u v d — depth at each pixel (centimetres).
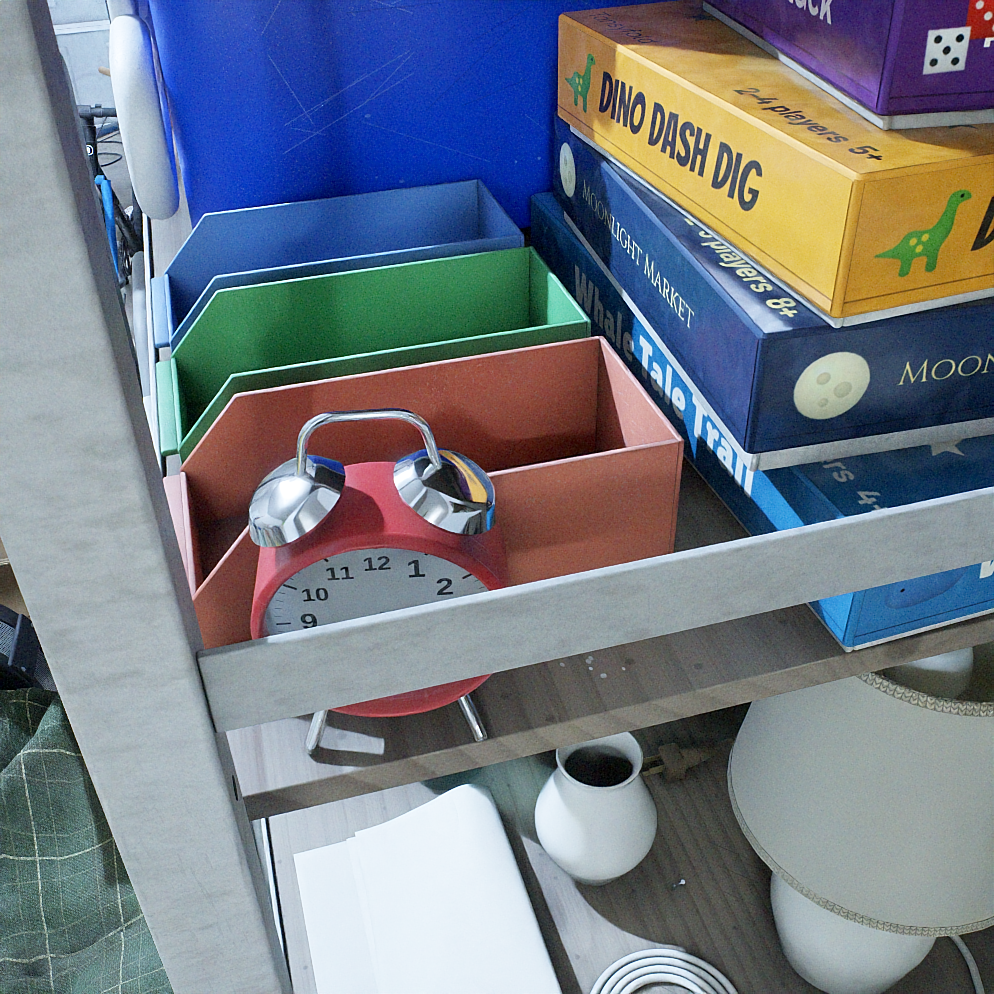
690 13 59.3
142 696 28.2
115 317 24.4
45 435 23.3
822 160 40.4
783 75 49.1
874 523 33.1
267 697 30.3
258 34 70.3
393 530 37.8
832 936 80.7
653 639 49.0
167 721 28.9
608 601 31.8
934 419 47.4
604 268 64.1
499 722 45.3
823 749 67.4
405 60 73.8
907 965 81.0
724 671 47.3
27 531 24.5
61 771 182.7
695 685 46.7
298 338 65.2
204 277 74.1
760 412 44.9
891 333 44.1
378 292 65.0
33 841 178.8
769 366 43.7
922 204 40.2
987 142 41.3
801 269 43.2
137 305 128.2
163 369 62.7
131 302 415.4
